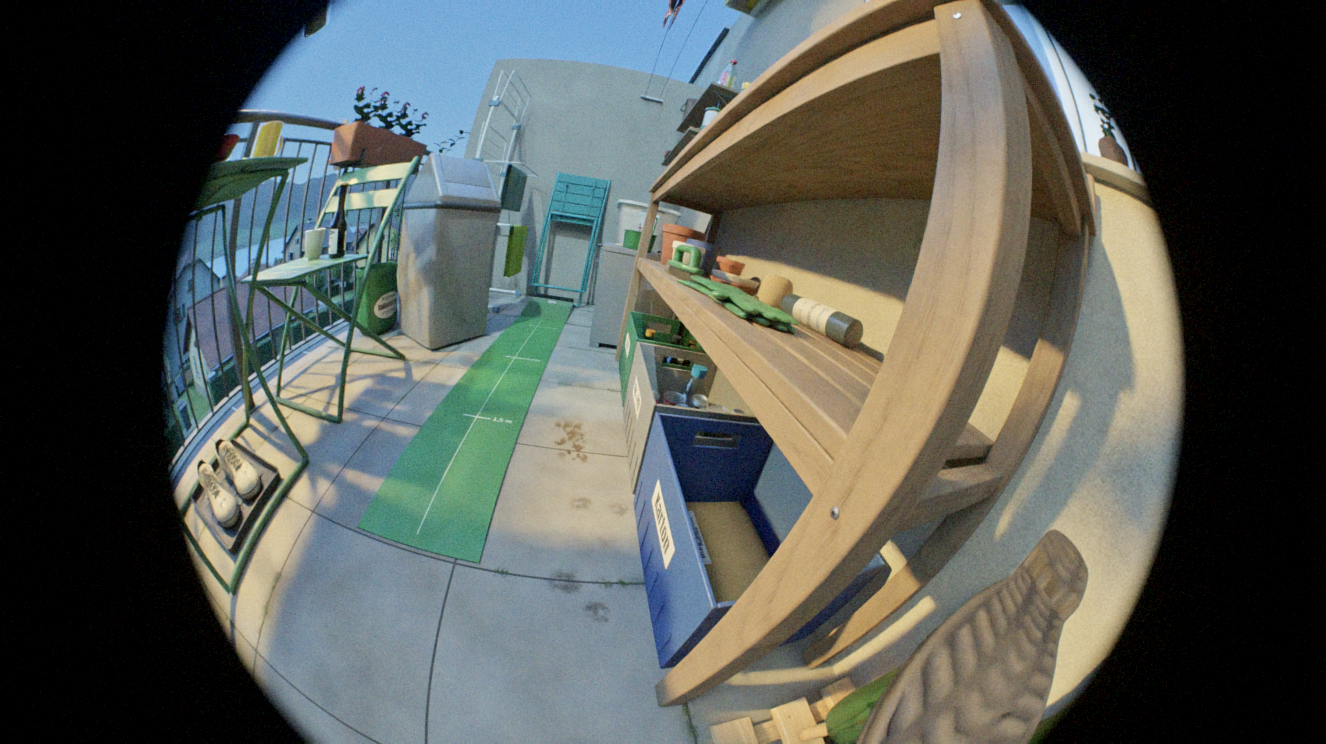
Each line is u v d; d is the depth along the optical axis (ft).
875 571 1.162
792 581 0.527
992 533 0.739
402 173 2.045
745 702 1.083
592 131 5.977
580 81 5.223
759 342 1.008
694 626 0.989
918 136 0.679
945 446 0.361
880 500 0.388
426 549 1.385
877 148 0.939
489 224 3.707
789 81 0.726
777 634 0.578
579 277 7.616
